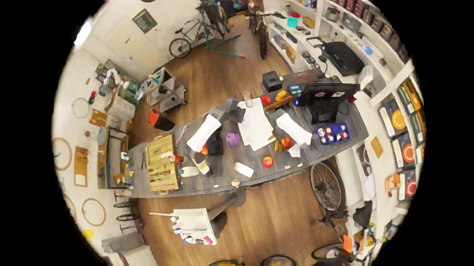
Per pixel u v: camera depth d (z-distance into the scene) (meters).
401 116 0.451
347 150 1.348
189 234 0.594
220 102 2.178
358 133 0.733
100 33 1.047
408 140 0.378
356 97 0.692
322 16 0.830
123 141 2.393
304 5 0.973
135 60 2.558
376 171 0.628
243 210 1.584
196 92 2.403
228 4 2.735
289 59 2.000
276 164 0.859
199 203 1.757
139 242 1.528
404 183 0.358
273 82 1.034
